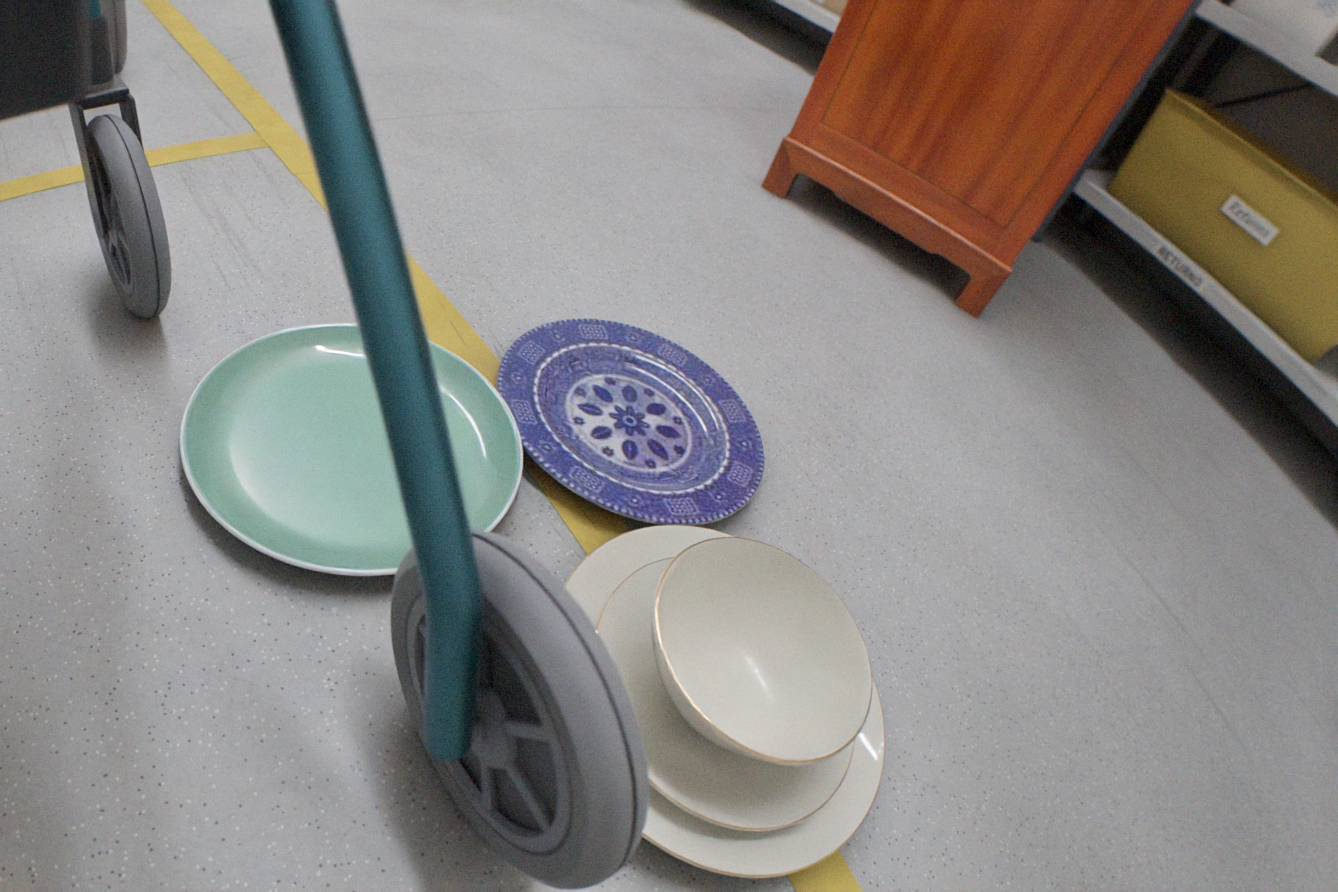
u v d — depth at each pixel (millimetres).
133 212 557
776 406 679
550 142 968
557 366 666
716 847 424
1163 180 777
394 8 1301
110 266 705
